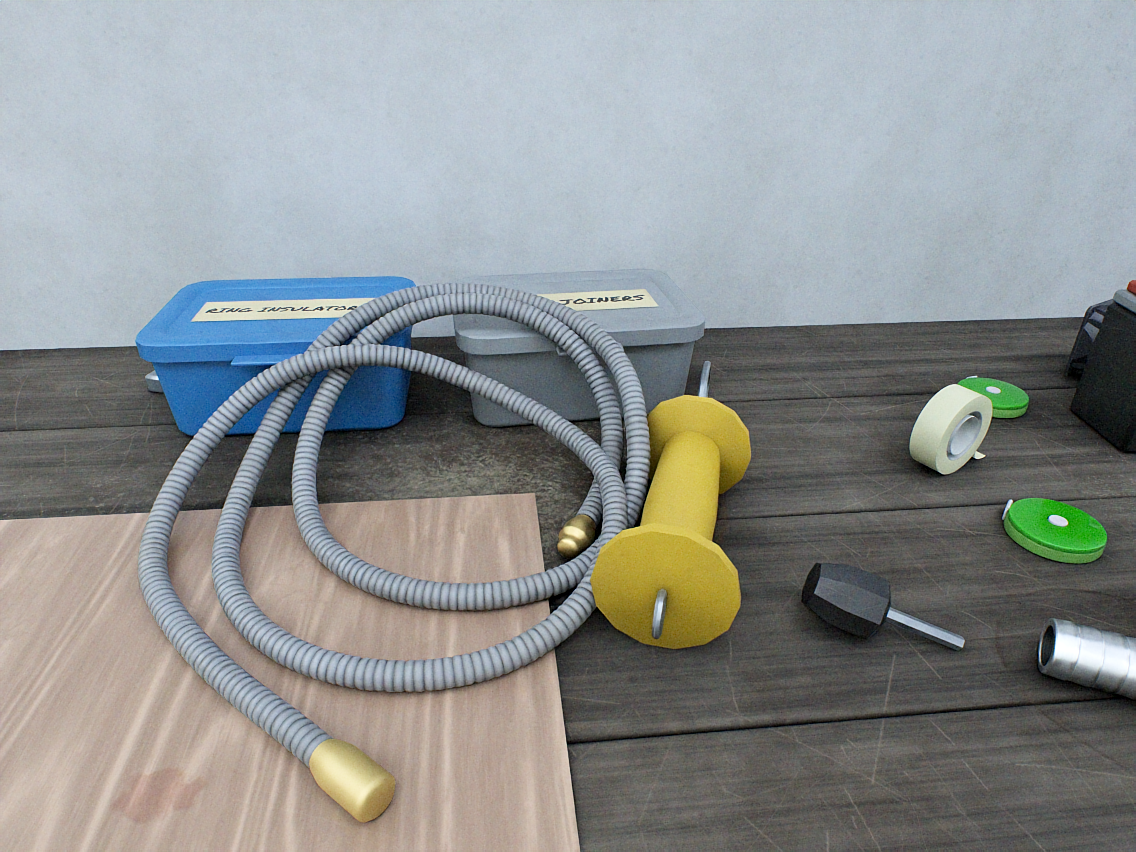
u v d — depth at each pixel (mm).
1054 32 615
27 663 347
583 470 496
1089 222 699
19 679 339
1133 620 383
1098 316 599
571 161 625
